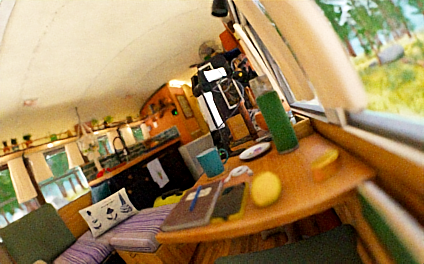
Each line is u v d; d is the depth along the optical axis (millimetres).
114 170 1636
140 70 1960
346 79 188
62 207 1227
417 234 68
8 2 244
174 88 3174
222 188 498
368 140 223
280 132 511
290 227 719
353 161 279
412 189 118
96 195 1421
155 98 3036
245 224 285
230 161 746
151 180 1971
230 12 1009
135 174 1766
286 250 413
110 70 1547
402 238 75
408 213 120
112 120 2310
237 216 311
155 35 1367
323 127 470
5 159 770
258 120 895
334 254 304
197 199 451
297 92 481
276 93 508
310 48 230
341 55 183
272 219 269
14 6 296
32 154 1108
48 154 1314
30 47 595
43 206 937
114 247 915
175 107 2965
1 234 444
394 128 165
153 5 931
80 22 737
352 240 309
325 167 283
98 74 1464
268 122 528
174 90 3138
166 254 867
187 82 3599
